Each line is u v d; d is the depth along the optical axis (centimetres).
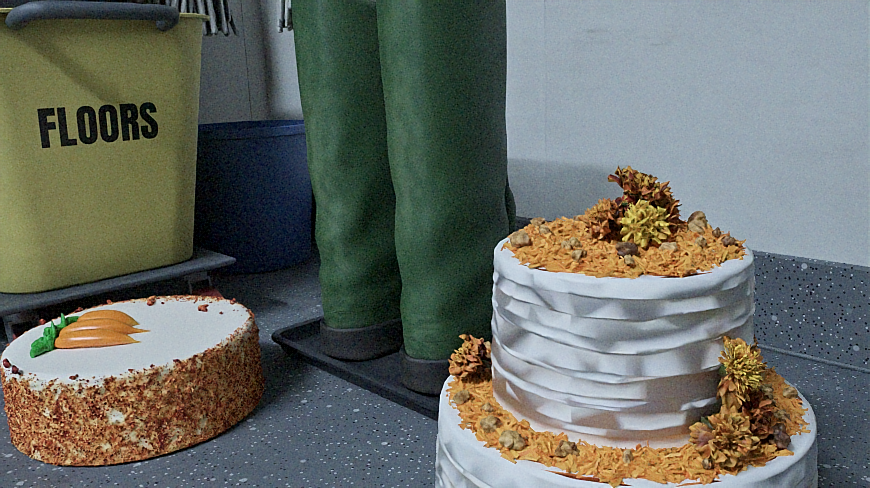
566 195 89.7
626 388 37.6
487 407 42.8
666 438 38.1
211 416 59.4
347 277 72.1
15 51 66.9
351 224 70.8
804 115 68.2
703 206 77.1
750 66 70.9
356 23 66.9
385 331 74.8
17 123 68.4
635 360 37.3
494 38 61.6
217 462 56.2
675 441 38.2
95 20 71.1
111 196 76.3
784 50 68.4
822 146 67.6
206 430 59.2
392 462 55.2
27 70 68.0
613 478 36.2
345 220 70.7
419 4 57.0
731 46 71.9
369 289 73.3
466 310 64.8
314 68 67.6
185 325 65.5
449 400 45.4
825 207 68.3
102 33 71.8
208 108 126.3
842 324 68.4
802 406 43.2
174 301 72.8
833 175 67.3
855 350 68.0
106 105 73.7
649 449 37.9
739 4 70.6
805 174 69.1
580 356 38.1
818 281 69.2
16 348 61.4
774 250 72.5
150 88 76.5
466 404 44.3
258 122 123.9
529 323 39.9
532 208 93.9
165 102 77.9
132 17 68.6
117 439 55.7
